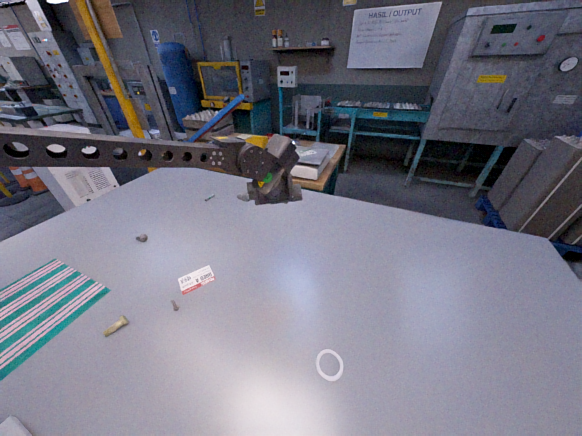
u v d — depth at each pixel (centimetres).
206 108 436.9
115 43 436.6
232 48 353.7
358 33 281.2
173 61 354.6
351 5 270.3
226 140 36.6
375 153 356.6
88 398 44.2
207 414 41.9
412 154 335.9
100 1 111.8
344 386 44.9
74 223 91.8
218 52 366.1
